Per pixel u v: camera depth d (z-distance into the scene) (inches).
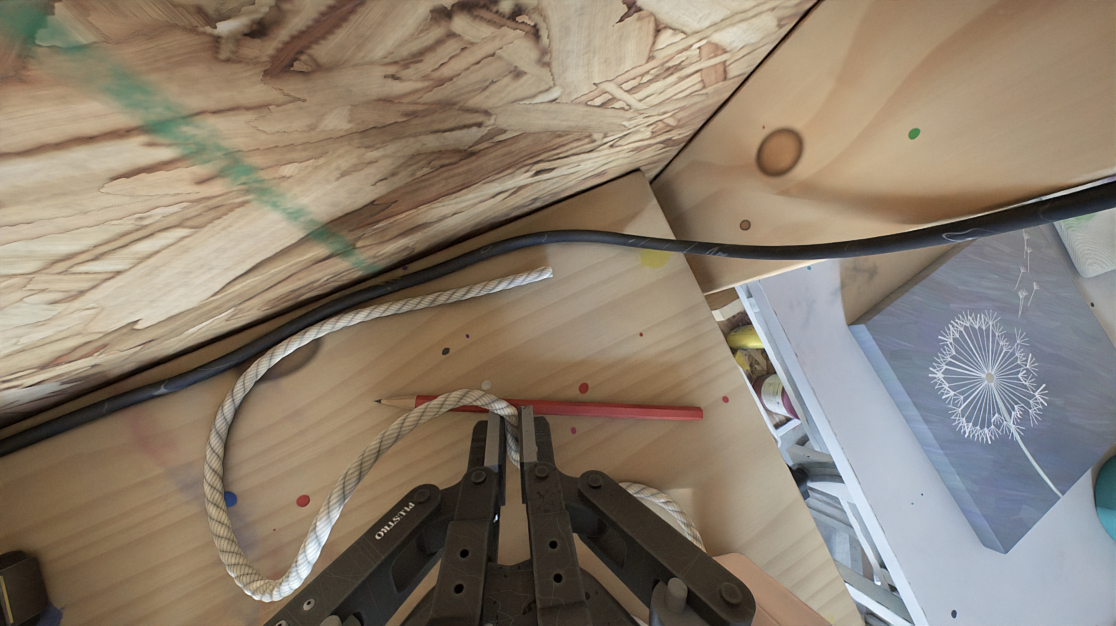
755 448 8.31
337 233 5.21
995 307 14.88
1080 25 3.35
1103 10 3.22
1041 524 15.00
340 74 2.90
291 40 2.50
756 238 7.74
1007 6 3.66
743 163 7.24
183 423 6.62
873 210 5.52
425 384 7.34
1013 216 4.14
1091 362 15.37
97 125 2.46
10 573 5.72
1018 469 14.24
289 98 2.90
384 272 7.57
